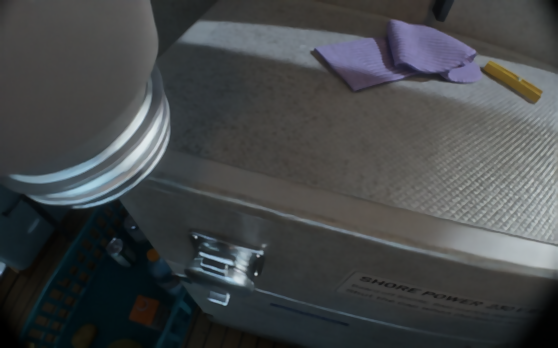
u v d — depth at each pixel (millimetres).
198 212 238
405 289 251
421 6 375
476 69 303
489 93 282
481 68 316
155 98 56
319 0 410
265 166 198
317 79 270
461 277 207
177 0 466
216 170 194
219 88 251
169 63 274
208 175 191
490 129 243
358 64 280
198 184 187
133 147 50
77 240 820
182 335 845
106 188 53
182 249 336
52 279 734
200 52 287
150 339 849
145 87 55
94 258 929
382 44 315
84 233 847
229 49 295
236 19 342
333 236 180
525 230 176
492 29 366
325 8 388
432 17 382
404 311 305
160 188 195
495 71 301
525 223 180
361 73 271
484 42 371
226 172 194
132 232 955
